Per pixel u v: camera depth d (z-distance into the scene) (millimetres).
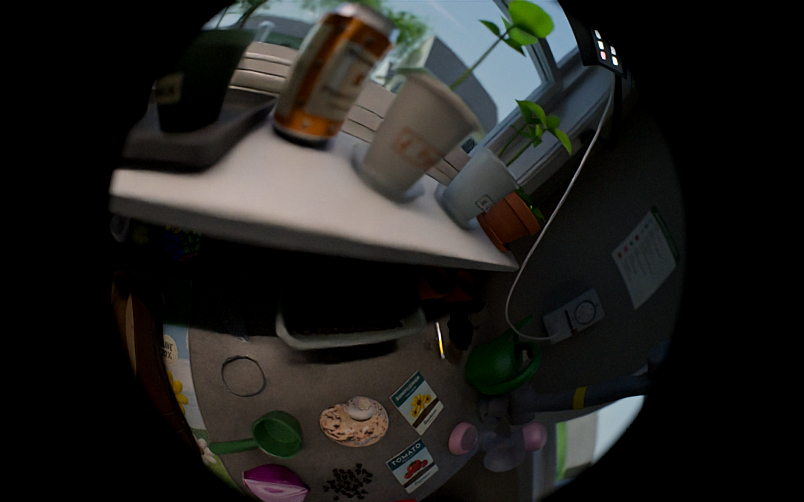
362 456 114
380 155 120
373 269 279
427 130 97
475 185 174
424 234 139
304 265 212
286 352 170
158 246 79
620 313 168
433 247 135
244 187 60
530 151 296
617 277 204
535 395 195
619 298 184
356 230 94
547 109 225
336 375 191
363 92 198
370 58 67
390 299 271
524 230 254
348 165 131
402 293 274
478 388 257
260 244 229
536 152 283
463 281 447
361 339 164
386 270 300
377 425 131
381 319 236
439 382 273
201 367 74
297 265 200
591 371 186
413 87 82
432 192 224
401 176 130
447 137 101
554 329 331
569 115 186
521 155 317
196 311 107
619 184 193
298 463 64
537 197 418
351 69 69
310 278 192
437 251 138
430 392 246
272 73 116
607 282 234
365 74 79
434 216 175
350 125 208
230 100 68
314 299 196
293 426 89
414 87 81
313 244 87
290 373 155
